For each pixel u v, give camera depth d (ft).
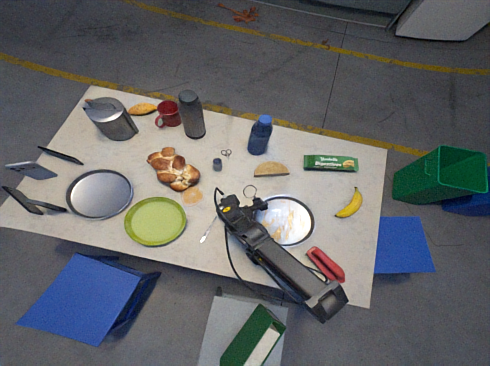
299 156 3.479
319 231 3.110
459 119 7.020
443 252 5.613
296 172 3.386
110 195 3.089
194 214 3.079
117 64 6.917
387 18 7.956
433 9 7.249
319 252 2.756
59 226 2.920
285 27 7.909
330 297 1.915
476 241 5.761
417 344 4.933
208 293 4.983
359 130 6.662
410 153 6.507
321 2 7.862
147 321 4.733
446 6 7.199
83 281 3.570
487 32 8.136
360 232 3.142
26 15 7.190
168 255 2.886
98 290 3.541
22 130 5.993
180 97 2.702
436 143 6.681
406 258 4.007
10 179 5.545
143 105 3.414
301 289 1.841
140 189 3.149
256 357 2.532
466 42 8.027
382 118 6.860
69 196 3.027
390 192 6.063
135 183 3.173
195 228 3.018
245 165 3.372
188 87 6.794
